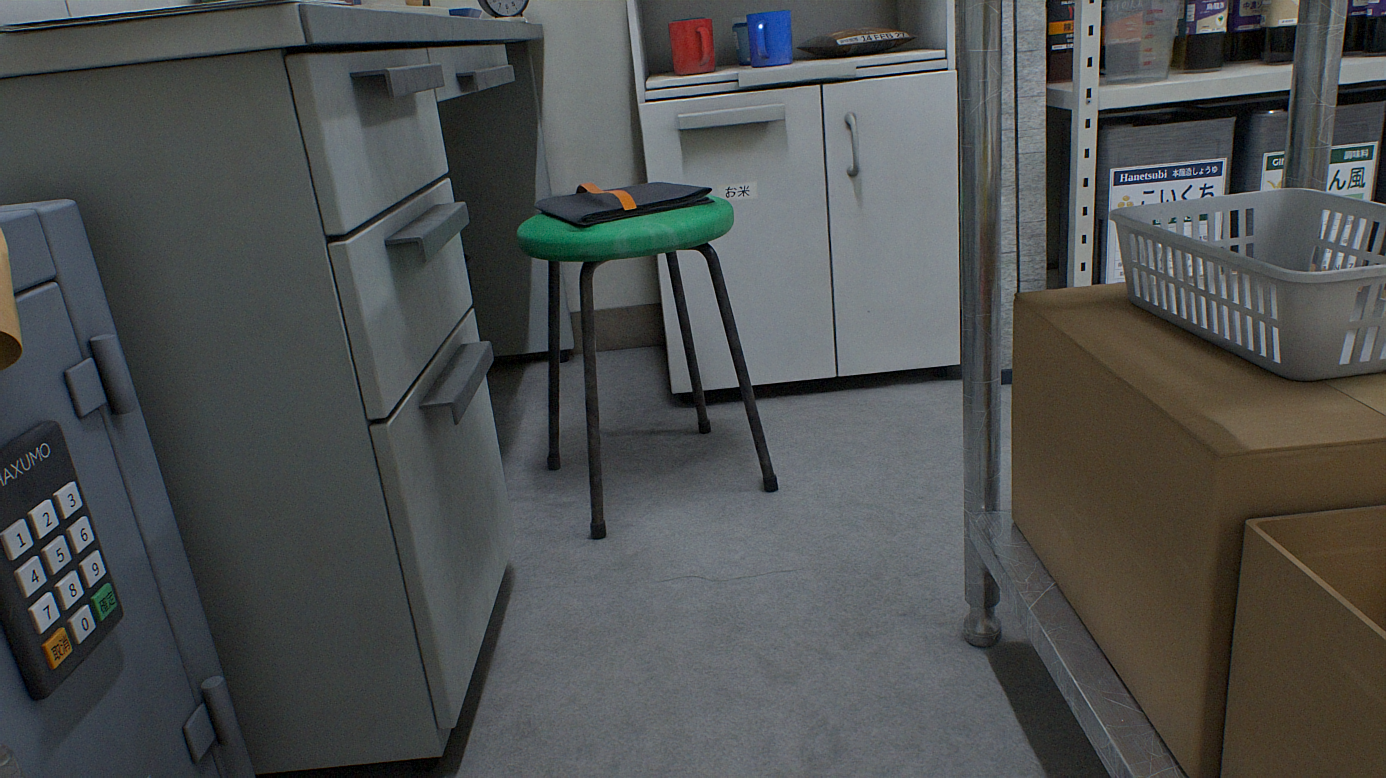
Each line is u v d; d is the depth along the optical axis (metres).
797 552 1.324
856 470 1.545
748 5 2.015
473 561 1.084
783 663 1.097
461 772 0.983
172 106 0.753
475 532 1.105
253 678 0.927
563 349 2.216
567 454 1.723
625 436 1.774
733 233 1.757
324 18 0.758
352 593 0.899
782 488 1.511
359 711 0.942
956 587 1.206
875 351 1.837
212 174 0.771
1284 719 0.552
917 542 1.317
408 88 0.893
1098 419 0.745
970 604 1.079
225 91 0.750
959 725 0.974
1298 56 0.901
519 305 2.178
